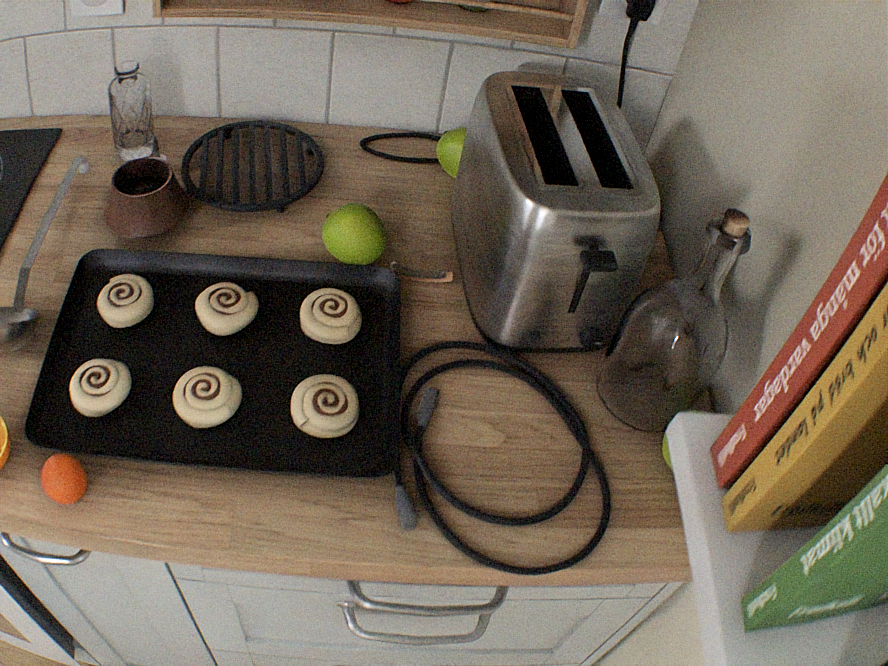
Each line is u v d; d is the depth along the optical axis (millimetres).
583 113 832
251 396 729
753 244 752
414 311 829
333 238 818
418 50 952
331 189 939
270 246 862
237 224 878
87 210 862
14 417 667
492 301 769
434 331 815
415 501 684
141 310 743
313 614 879
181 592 834
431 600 819
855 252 298
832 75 592
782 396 354
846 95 571
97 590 856
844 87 573
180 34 911
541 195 684
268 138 962
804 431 330
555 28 865
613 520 697
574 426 751
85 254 790
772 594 336
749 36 754
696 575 393
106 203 837
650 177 730
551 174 776
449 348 800
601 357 824
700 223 886
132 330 757
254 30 916
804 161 651
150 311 758
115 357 732
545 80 819
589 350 816
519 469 720
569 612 868
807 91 640
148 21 889
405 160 989
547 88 807
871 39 515
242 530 640
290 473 664
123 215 803
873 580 321
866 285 288
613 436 759
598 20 917
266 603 831
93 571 804
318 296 782
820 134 621
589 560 667
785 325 680
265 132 970
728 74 812
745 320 762
